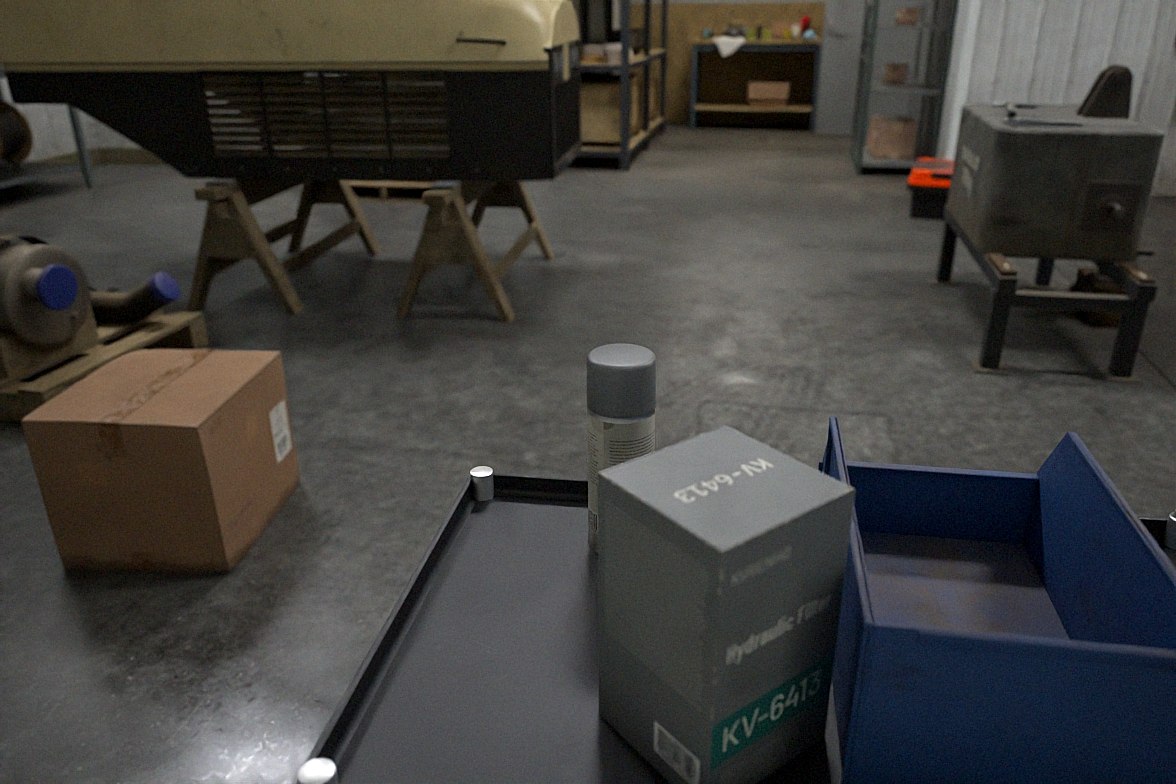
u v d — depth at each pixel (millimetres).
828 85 8629
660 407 2985
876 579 829
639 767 633
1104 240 3221
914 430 2811
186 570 2128
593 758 641
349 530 2305
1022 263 4559
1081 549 736
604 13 8800
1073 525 756
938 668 547
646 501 560
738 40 8839
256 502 2256
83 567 2150
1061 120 3362
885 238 5056
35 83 3680
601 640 649
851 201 5984
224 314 3917
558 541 899
